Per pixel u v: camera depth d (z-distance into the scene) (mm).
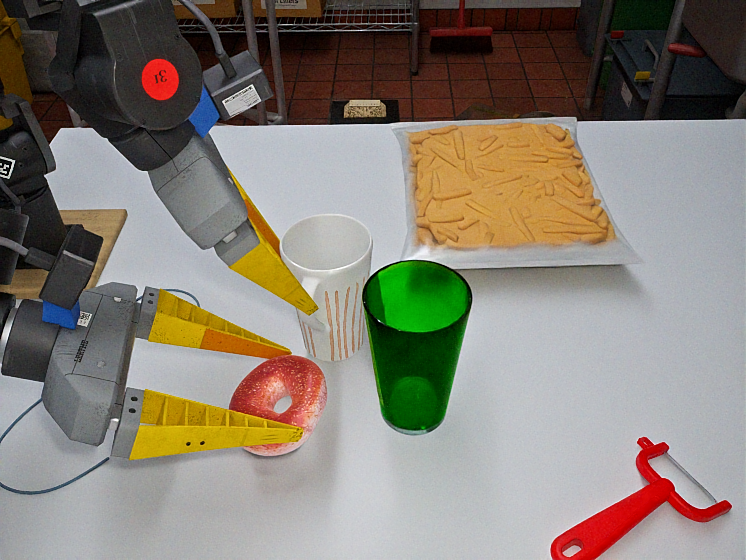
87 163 1001
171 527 572
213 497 592
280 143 1033
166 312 611
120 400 480
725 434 631
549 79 2860
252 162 995
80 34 398
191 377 694
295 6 2809
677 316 745
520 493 590
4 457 627
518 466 610
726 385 673
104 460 619
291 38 3229
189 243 856
